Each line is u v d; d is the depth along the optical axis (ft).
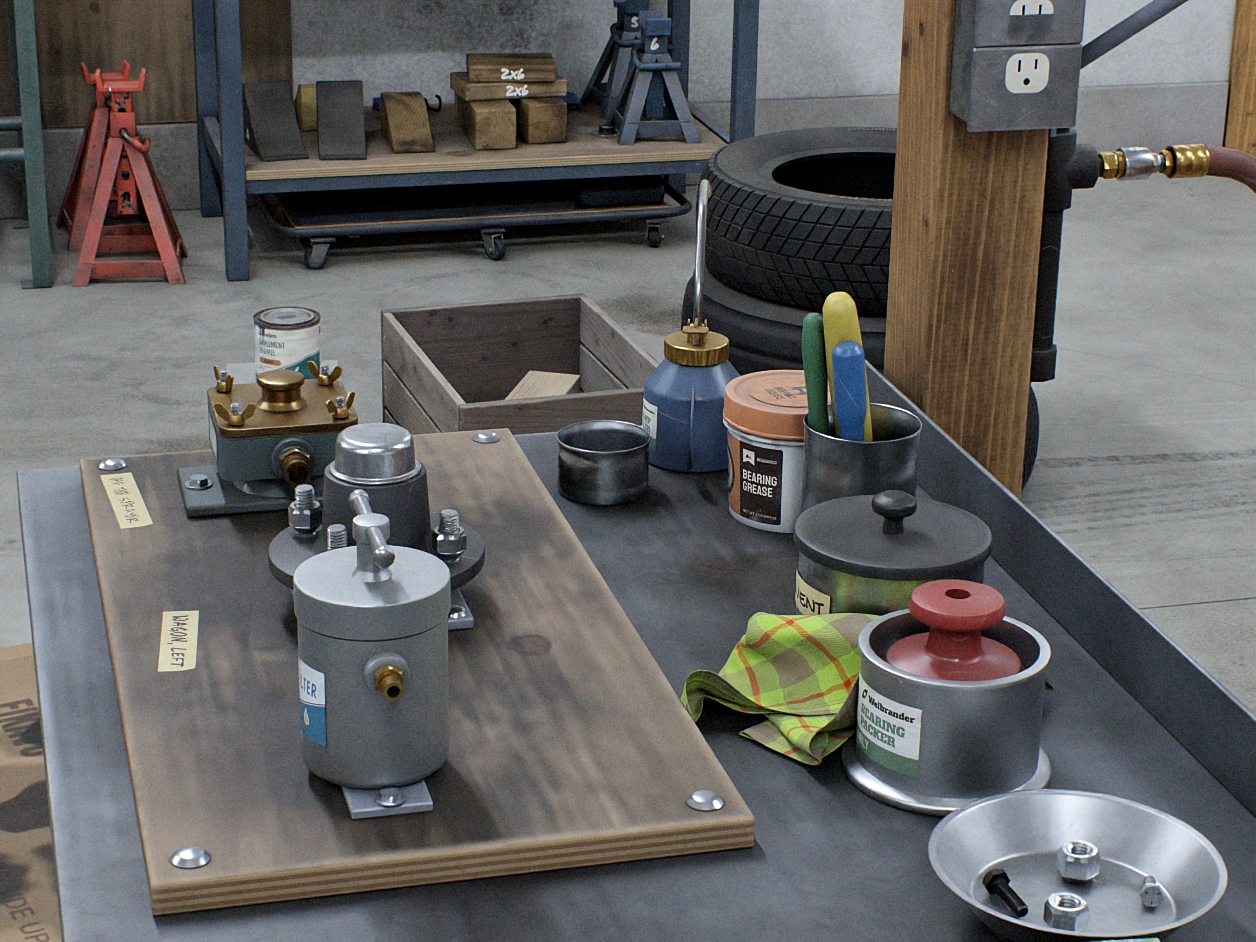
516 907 4.274
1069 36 5.947
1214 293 17.637
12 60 18.584
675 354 6.176
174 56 18.872
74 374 15.590
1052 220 6.467
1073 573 5.313
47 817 10.317
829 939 4.197
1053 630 5.377
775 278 13.050
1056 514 13.679
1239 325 16.946
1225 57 21.096
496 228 18.052
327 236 17.740
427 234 18.721
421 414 13.285
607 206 18.533
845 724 4.810
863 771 4.706
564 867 4.393
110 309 16.854
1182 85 20.996
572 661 5.045
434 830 4.390
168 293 17.217
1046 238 6.484
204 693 4.879
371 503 5.100
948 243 6.236
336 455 5.145
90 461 6.049
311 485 5.802
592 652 5.086
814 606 5.103
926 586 4.686
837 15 20.107
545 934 4.195
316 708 4.449
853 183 14.589
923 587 4.682
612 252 18.352
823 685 4.966
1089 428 14.979
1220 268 18.229
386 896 4.302
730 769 4.758
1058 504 13.818
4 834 10.182
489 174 17.724
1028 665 4.757
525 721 4.790
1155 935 4.045
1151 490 14.041
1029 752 4.652
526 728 4.763
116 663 5.002
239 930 4.192
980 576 5.115
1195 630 12.281
